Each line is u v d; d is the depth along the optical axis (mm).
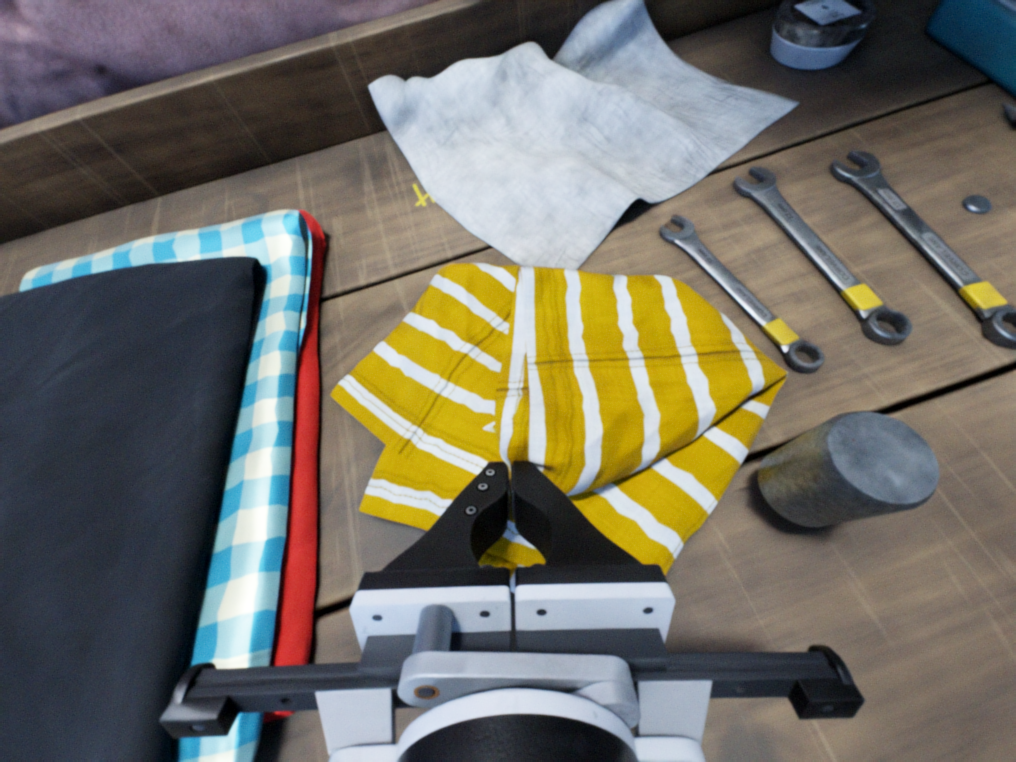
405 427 217
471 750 77
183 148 341
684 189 298
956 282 236
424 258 299
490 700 83
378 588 110
